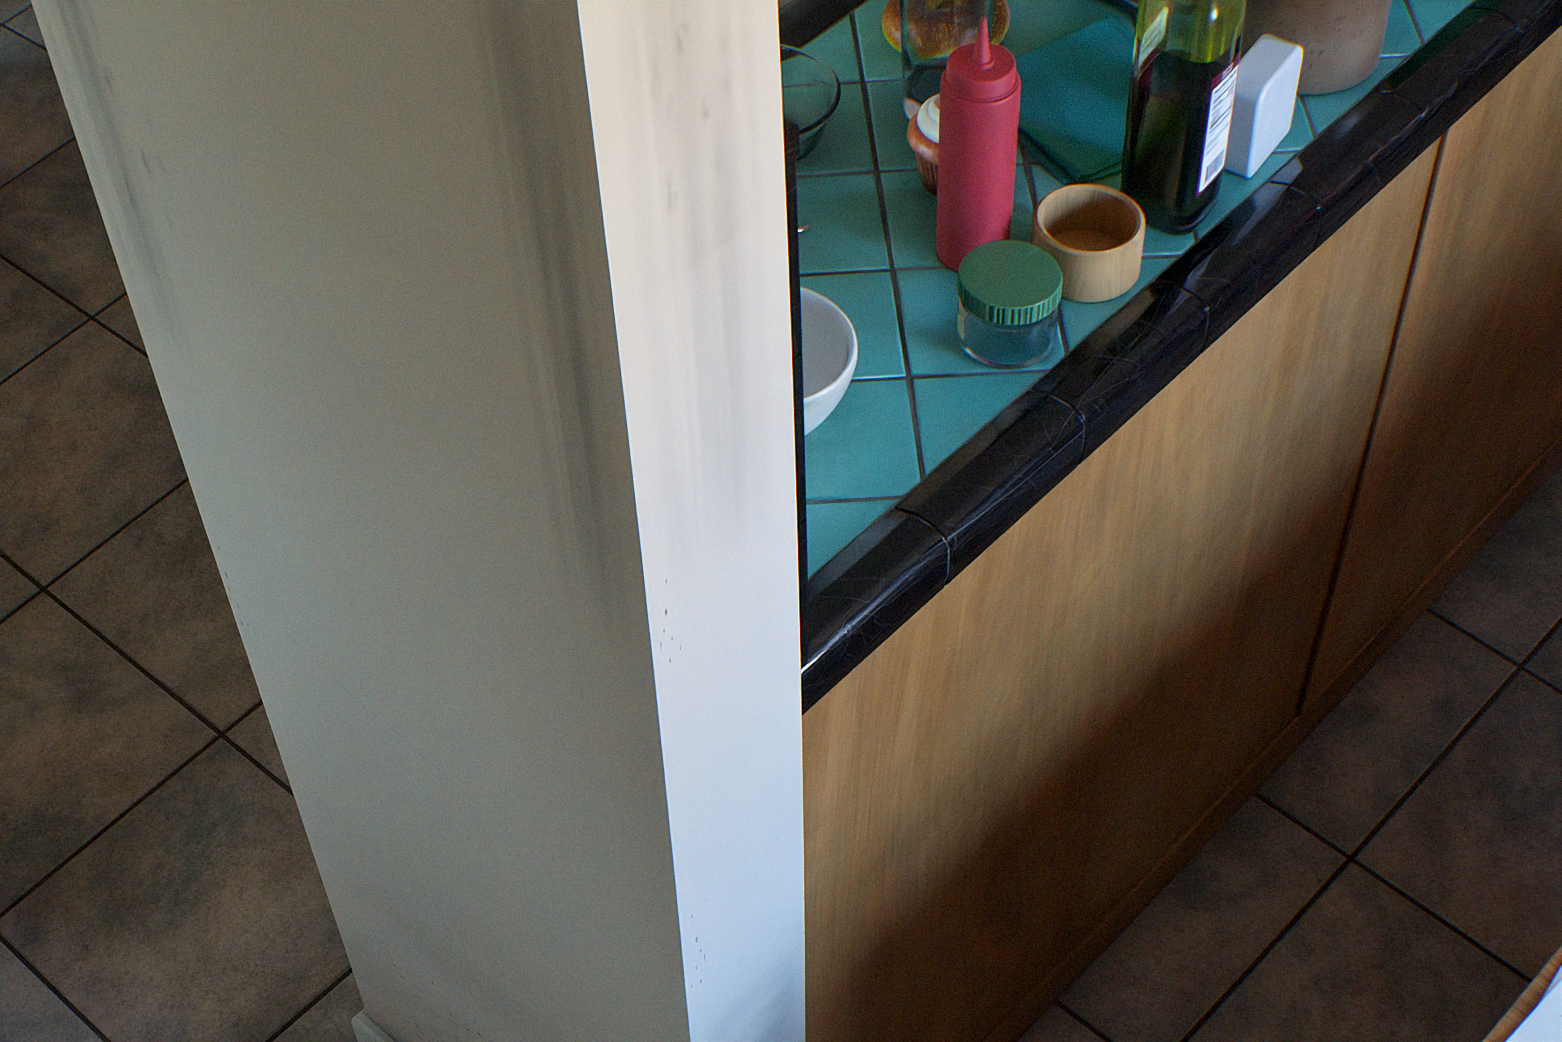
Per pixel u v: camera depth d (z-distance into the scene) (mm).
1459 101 1626
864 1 1757
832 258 1596
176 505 2826
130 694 2671
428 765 1651
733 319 1111
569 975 1725
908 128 1597
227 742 2613
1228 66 1448
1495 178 1823
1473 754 2346
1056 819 1950
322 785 1878
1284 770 2373
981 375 1515
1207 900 2304
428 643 1493
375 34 1026
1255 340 1644
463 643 1448
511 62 959
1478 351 2065
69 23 1260
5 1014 2457
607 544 1205
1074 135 1627
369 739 1712
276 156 1185
